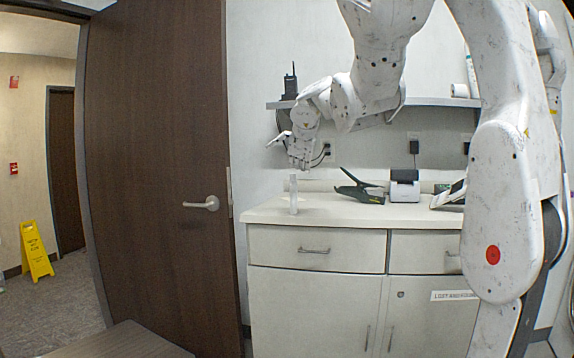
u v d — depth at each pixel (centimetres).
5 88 228.9
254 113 163.3
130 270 151.9
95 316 199.2
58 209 324.3
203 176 126.6
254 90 161.5
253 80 160.9
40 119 284.0
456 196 94.1
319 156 146.0
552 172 33.5
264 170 165.9
